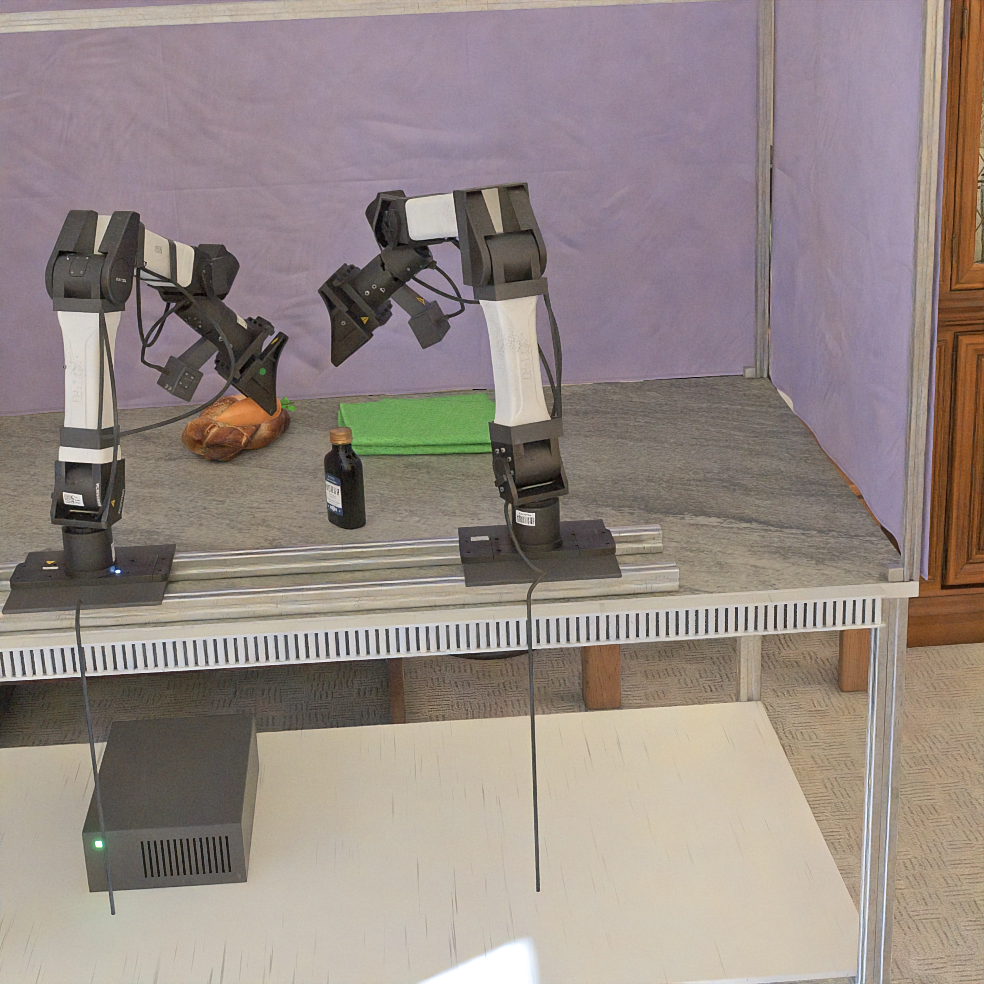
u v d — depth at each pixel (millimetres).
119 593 2298
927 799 3485
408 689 4019
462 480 2762
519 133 3066
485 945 2677
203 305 2563
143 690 4061
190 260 2484
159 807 2879
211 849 2837
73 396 2295
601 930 2702
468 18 2996
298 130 3040
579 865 2875
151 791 2928
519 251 2289
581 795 3083
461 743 3275
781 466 2769
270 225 3087
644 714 3356
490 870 2871
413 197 2487
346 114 3038
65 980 2629
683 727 3302
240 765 3001
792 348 3045
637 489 2696
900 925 3091
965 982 2931
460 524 2587
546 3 2064
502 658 4150
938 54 2113
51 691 4073
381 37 2998
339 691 4022
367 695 3998
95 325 2274
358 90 3025
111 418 2328
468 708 3921
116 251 2269
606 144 3082
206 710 3957
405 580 2321
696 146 3095
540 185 3099
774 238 3093
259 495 2732
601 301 3172
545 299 2316
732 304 3193
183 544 2552
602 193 3109
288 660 2282
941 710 3829
